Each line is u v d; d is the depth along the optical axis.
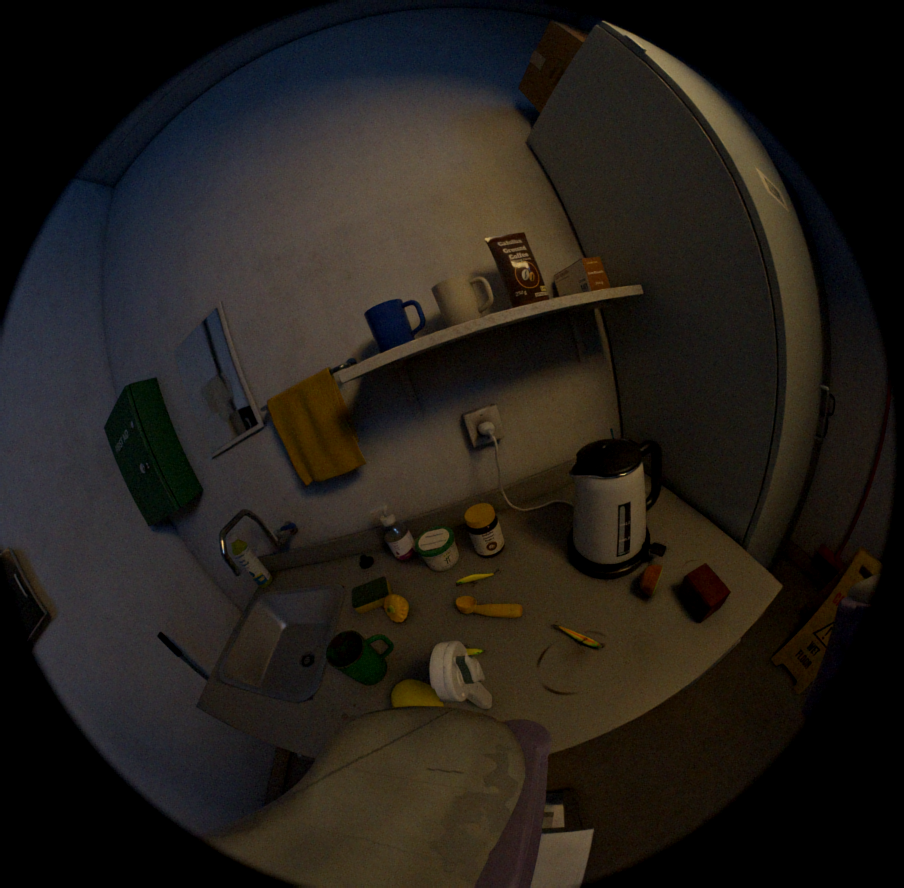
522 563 0.508
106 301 0.340
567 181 0.359
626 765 0.271
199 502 0.694
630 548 0.356
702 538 0.323
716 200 0.097
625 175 0.216
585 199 0.354
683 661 0.174
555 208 0.447
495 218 0.465
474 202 0.448
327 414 0.547
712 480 0.333
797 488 0.218
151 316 0.443
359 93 0.246
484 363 0.593
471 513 0.555
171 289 0.430
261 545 0.760
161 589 0.545
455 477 0.691
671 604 0.265
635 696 0.176
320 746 0.210
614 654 0.252
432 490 0.701
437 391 0.612
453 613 0.450
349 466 0.595
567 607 0.369
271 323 0.526
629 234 0.313
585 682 0.235
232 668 0.388
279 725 0.240
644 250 0.303
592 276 0.367
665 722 0.343
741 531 0.252
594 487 0.357
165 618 0.494
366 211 0.445
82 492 0.289
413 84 0.244
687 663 0.167
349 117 0.298
